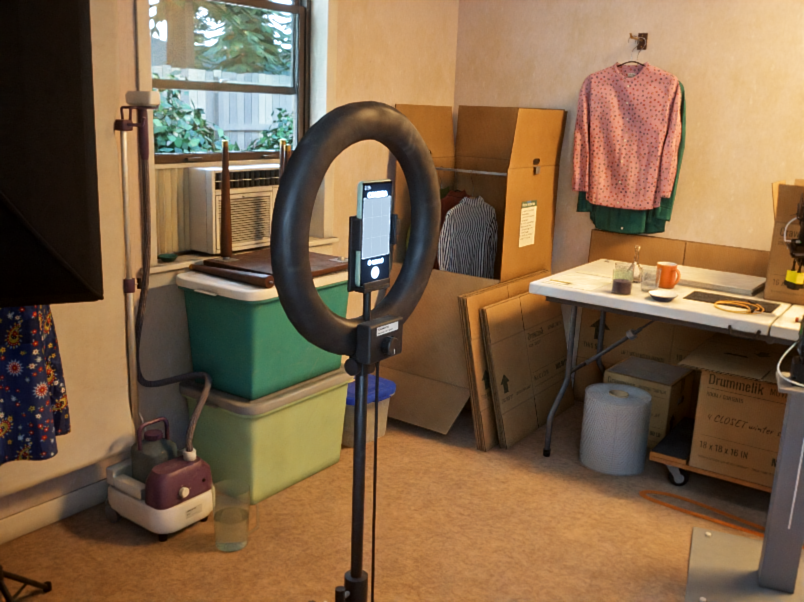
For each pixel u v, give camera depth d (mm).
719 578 2480
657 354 3765
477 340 3352
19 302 1133
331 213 3570
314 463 3085
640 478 3185
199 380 2884
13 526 2551
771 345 3194
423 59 3964
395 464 3229
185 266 2922
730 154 3485
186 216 3061
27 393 1861
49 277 1060
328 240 3555
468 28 4125
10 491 2383
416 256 1224
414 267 1222
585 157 3739
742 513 2927
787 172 3364
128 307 2619
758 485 2898
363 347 1109
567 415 3828
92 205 1137
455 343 3679
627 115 3604
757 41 3343
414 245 1226
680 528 2804
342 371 3112
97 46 2355
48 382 2015
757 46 3347
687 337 3674
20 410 1870
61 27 1002
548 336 3791
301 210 981
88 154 1109
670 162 3510
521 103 4025
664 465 3313
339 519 2780
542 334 3744
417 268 1222
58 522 2678
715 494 3070
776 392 2806
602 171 3708
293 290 1002
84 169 1082
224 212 2882
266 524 2727
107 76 2402
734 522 2859
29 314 1830
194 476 2623
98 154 2419
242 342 2694
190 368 3069
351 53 3519
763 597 2386
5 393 1851
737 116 3442
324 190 3518
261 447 2802
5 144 911
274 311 2724
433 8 3960
